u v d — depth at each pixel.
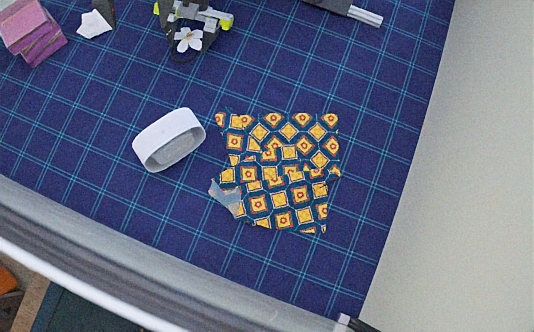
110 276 0.251
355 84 0.904
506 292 0.348
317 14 0.939
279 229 0.836
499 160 0.465
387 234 0.839
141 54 0.914
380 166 0.867
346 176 0.862
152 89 0.896
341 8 0.914
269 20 0.934
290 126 0.880
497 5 0.635
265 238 0.834
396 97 0.900
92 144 0.869
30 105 0.887
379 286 0.756
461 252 0.479
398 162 0.870
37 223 0.265
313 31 0.930
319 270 0.823
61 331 0.832
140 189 0.851
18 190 0.672
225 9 0.939
